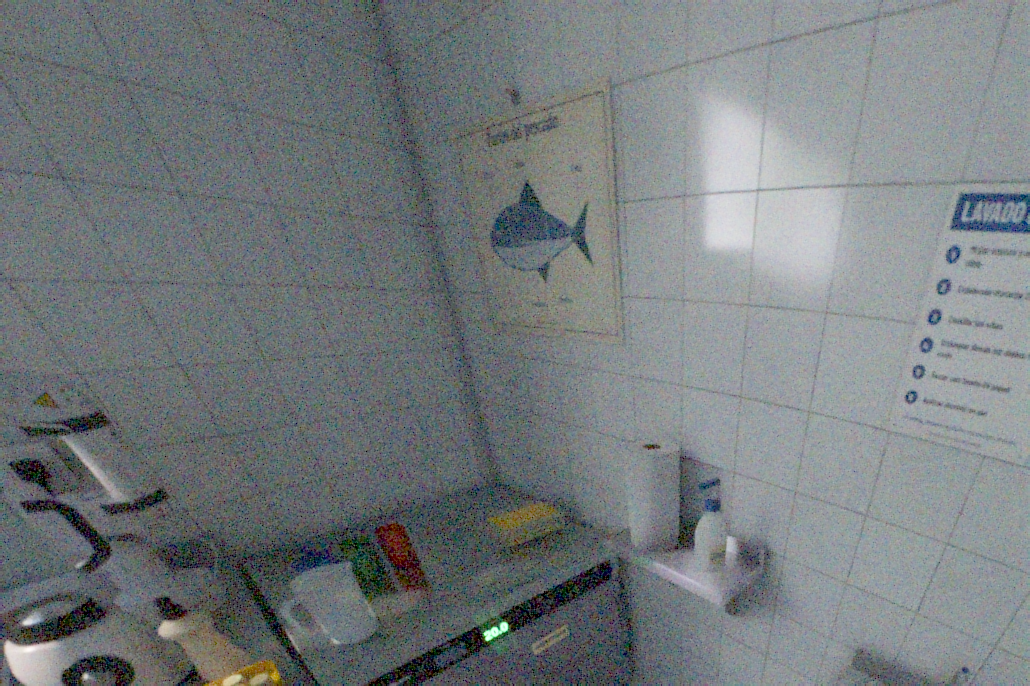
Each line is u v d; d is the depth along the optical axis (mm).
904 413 603
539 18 598
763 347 680
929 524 670
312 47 715
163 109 620
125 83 581
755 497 849
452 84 753
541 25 602
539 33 611
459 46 701
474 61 700
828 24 430
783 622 981
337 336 951
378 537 929
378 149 857
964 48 385
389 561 982
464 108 766
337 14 719
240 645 744
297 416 954
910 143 447
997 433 546
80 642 539
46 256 593
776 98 493
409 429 1173
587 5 552
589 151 665
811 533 815
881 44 416
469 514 1260
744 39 478
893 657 845
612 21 546
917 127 437
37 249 584
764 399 728
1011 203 424
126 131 602
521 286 921
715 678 1265
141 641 600
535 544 1140
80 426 554
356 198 867
